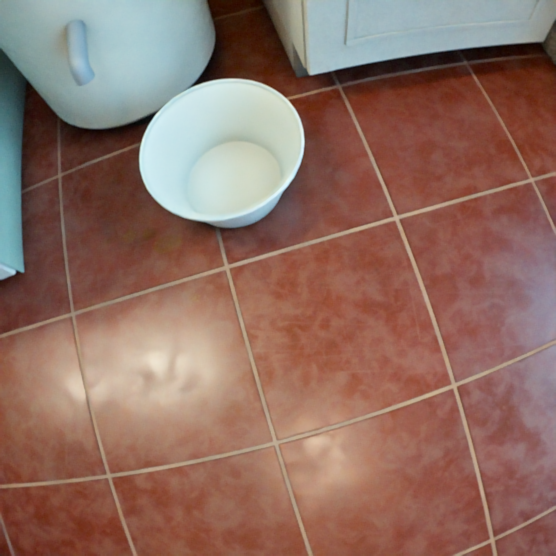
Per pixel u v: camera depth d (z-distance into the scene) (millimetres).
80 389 594
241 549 516
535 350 558
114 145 702
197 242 640
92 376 598
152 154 568
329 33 529
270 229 637
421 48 595
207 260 632
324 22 507
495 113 665
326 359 582
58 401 591
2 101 665
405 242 618
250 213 522
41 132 731
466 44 600
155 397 584
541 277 584
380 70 702
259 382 582
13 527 535
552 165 631
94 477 558
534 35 590
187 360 595
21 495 551
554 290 577
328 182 650
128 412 581
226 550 517
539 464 510
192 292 621
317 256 621
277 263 622
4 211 627
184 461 558
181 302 618
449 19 536
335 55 577
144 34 518
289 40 653
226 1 782
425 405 553
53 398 593
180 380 588
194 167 670
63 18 423
